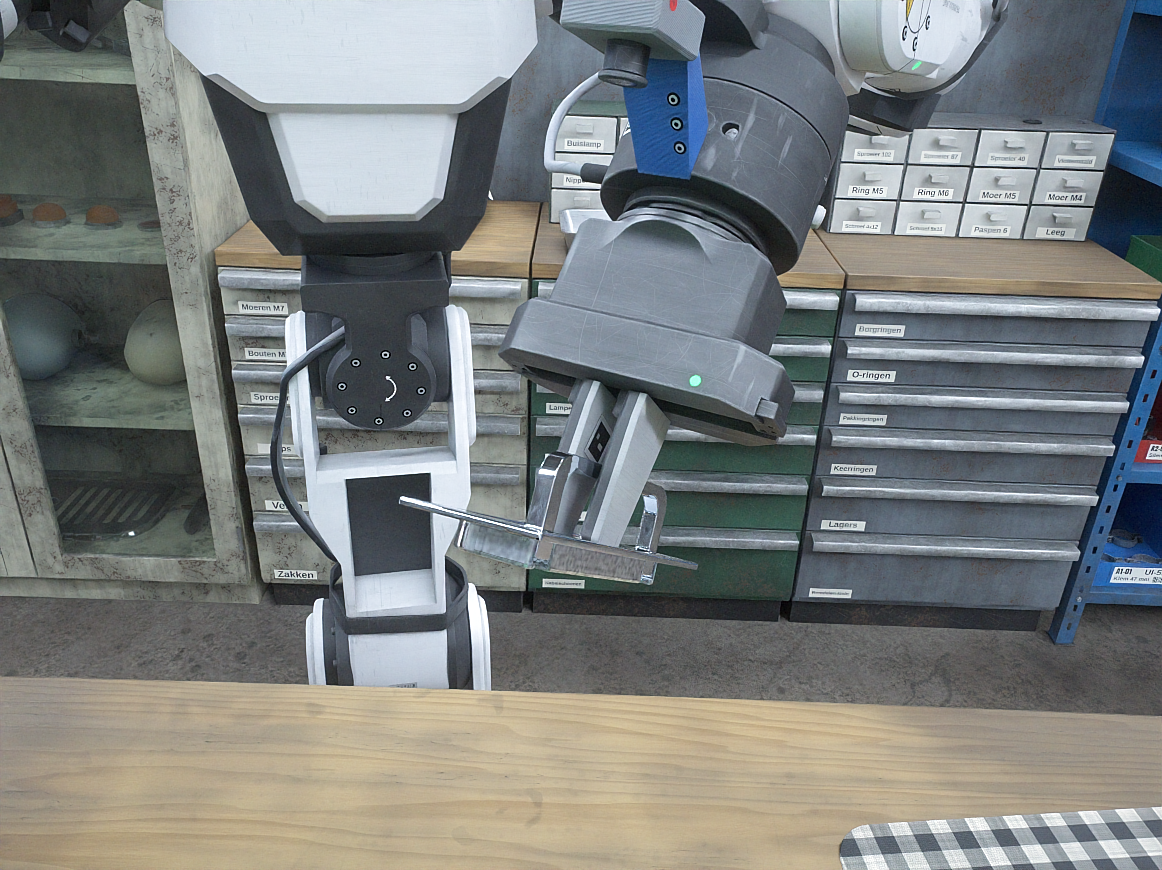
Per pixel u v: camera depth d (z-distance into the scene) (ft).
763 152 1.204
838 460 6.324
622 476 1.207
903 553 6.517
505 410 6.187
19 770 1.912
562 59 6.615
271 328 5.830
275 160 2.491
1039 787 1.961
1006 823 1.872
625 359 1.196
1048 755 2.039
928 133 6.218
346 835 1.799
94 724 2.025
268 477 6.435
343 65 2.338
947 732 2.087
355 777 1.920
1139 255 6.411
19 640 6.652
